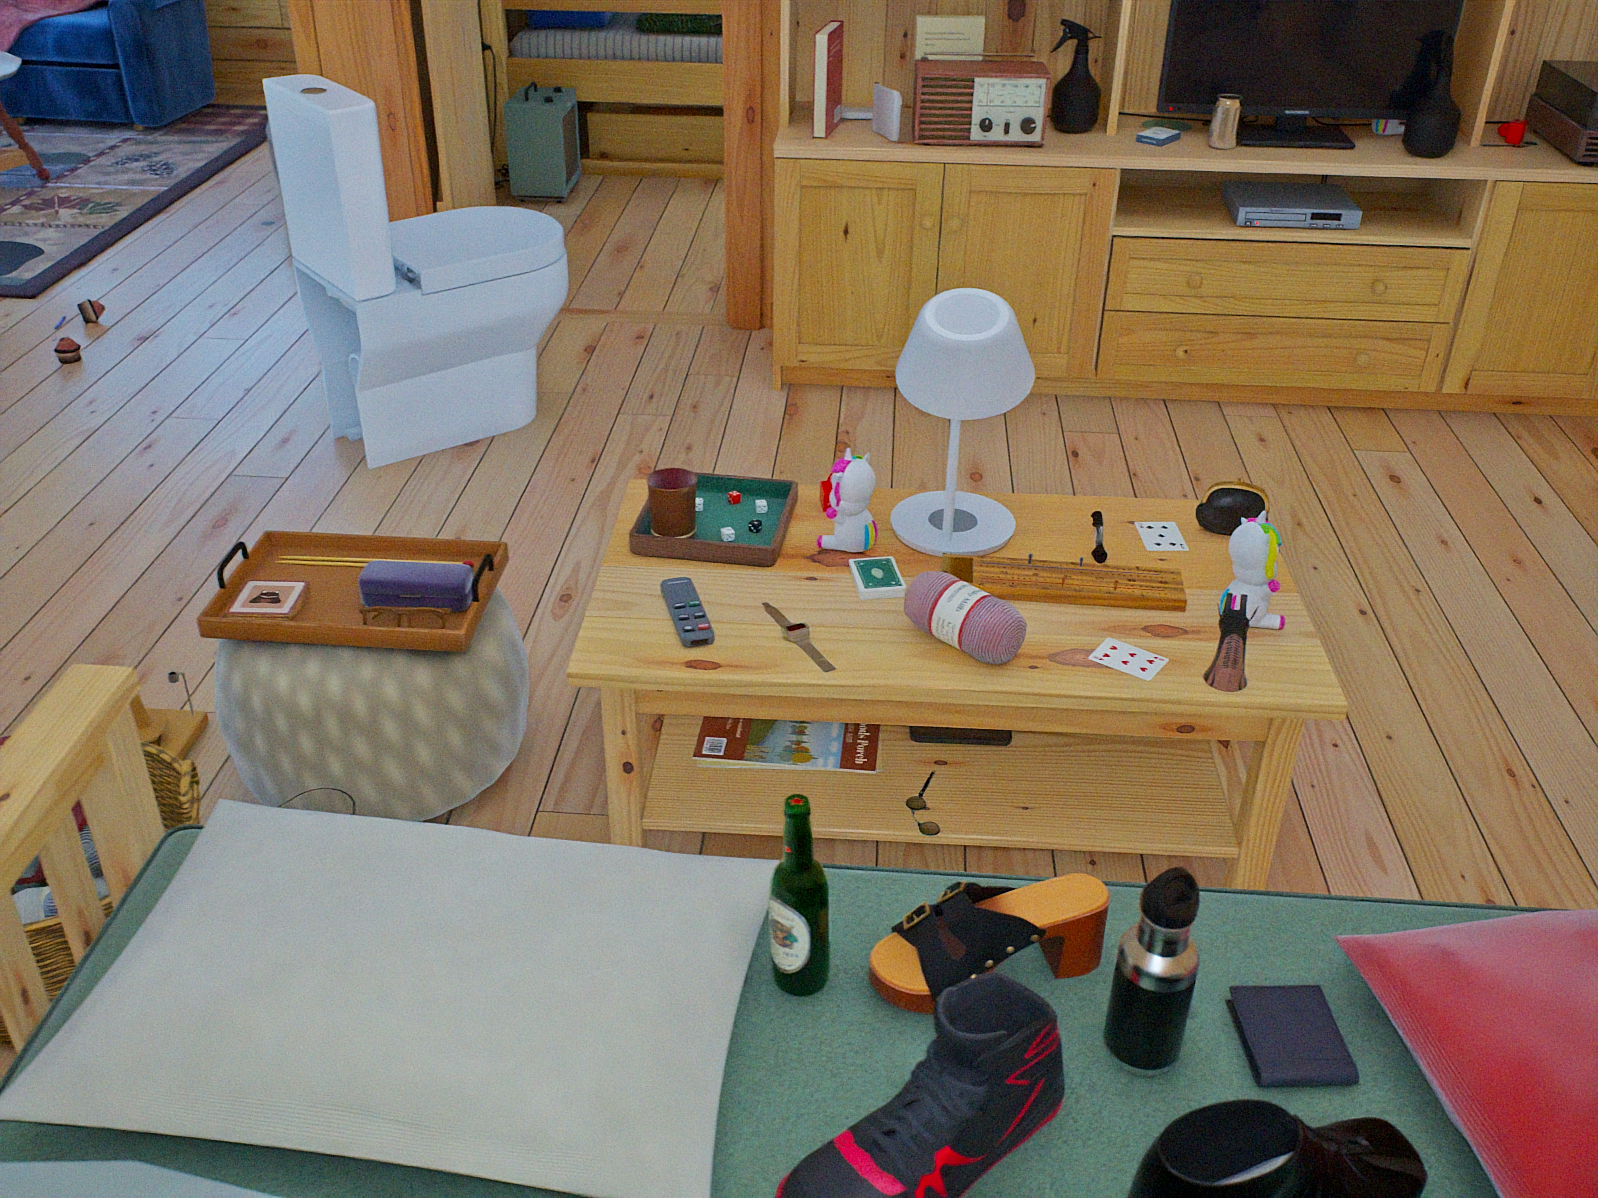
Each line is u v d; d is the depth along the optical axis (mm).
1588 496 3290
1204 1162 1207
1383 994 1367
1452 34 3321
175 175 5264
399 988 1269
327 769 2149
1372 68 3371
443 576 2215
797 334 3636
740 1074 1345
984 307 2047
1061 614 2046
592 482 3301
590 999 1284
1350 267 3447
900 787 2162
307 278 3346
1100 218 3426
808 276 3564
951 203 3435
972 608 1910
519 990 1285
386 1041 1232
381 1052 1225
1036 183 3395
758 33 3676
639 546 2159
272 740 2150
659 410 3631
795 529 2244
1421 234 3435
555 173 4985
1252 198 3501
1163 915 1255
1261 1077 1329
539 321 3408
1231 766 2212
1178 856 2263
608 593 2081
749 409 3641
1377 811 2358
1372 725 2554
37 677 2638
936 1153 1194
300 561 2338
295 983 1268
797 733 2254
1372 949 1398
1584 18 3514
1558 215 3346
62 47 5573
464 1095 1209
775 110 3788
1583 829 2325
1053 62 3663
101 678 1550
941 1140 1196
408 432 3366
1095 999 1426
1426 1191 1247
